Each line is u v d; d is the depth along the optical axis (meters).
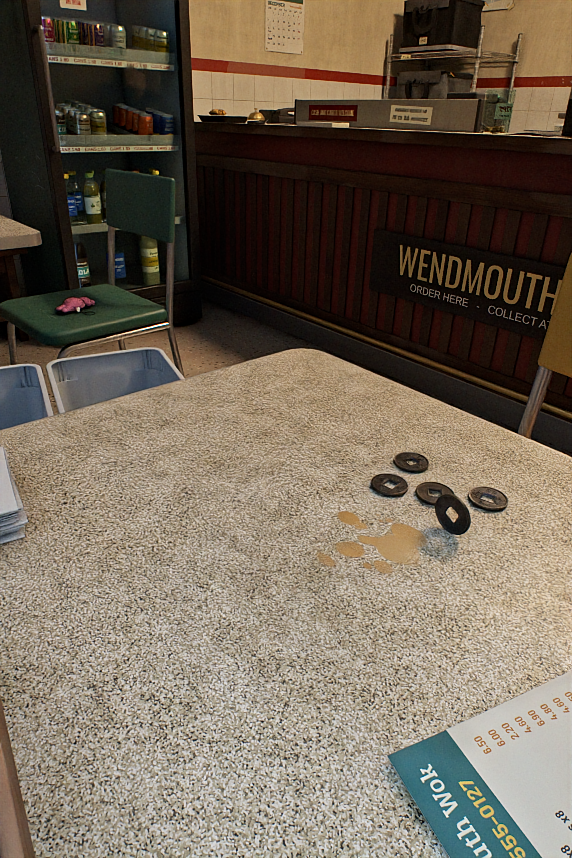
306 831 0.217
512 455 0.467
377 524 0.384
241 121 2.859
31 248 2.750
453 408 0.542
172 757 0.241
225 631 0.301
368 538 0.370
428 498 0.407
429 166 2.014
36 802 0.223
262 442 0.476
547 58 3.599
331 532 0.375
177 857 0.208
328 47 3.651
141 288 2.740
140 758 0.240
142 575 0.336
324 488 0.419
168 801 0.225
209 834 0.215
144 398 0.544
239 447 0.468
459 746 0.246
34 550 0.352
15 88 2.327
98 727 0.252
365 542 0.366
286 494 0.411
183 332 2.917
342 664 0.284
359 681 0.276
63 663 0.281
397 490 0.415
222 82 3.288
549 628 0.308
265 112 2.982
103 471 0.432
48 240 2.539
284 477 0.431
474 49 3.463
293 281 2.751
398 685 0.274
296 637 0.298
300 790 0.230
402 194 2.124
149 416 0.512
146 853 0.209
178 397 0.547
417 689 0.273
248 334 2.914
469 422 0.517
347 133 2.177
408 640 0.298
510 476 0.440
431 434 0.495
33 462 0.440
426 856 0.210
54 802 0.224
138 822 0.218
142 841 0.212
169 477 0.427
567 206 1.689
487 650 0.294
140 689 0.269
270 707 0.263
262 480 0.426
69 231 2.421
